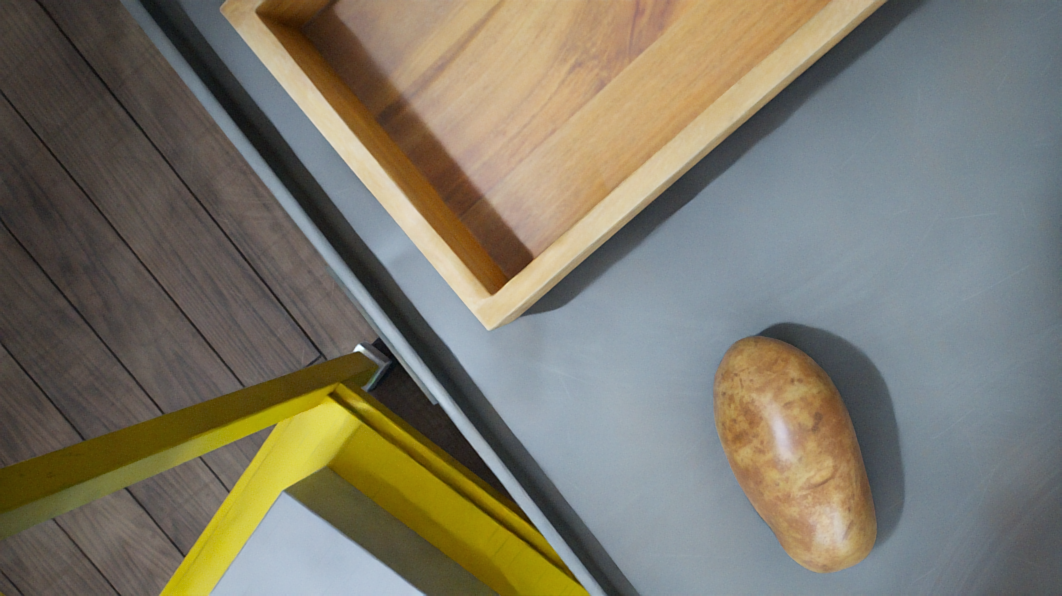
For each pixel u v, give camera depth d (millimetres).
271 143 461
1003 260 463
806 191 460
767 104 453
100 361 1296
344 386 1084
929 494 488
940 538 492
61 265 1272
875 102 451
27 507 628
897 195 459
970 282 466
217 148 1235
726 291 471
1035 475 484
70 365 1298
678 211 464
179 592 1122
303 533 996
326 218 466
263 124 461
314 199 466
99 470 695
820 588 499
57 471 665
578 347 479
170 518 1337
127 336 1288
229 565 1007
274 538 998
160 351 1290
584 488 493
